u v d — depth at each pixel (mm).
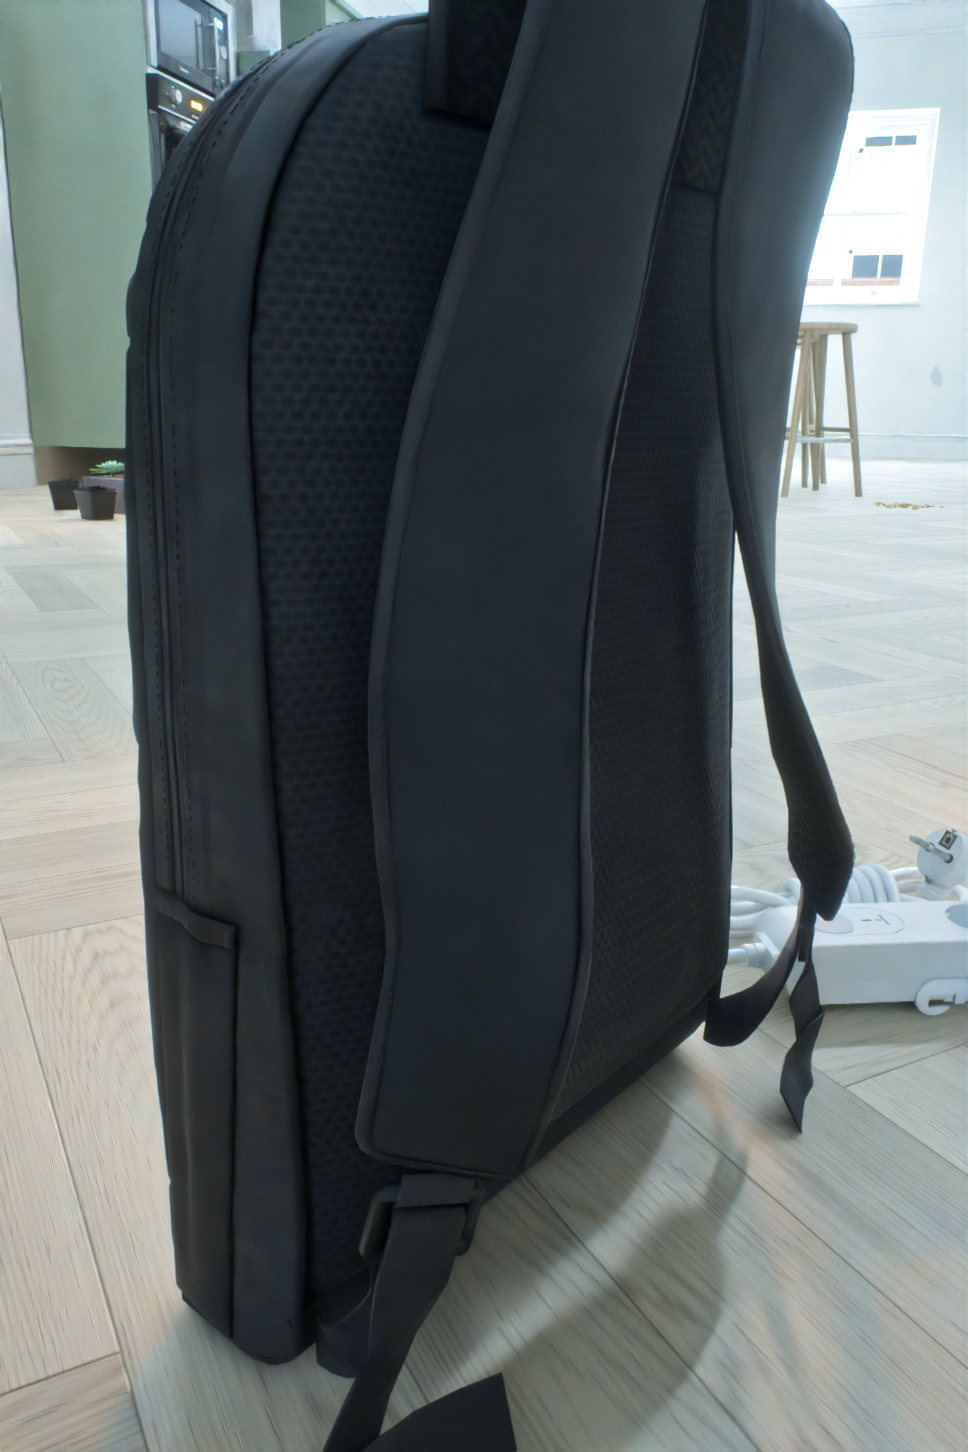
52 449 4255
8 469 4009
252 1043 353
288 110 298
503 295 303
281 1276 371
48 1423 377
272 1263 372
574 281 319
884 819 946
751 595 435
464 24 304
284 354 302
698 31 324
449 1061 321
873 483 5251
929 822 941
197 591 324
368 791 345
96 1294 431
